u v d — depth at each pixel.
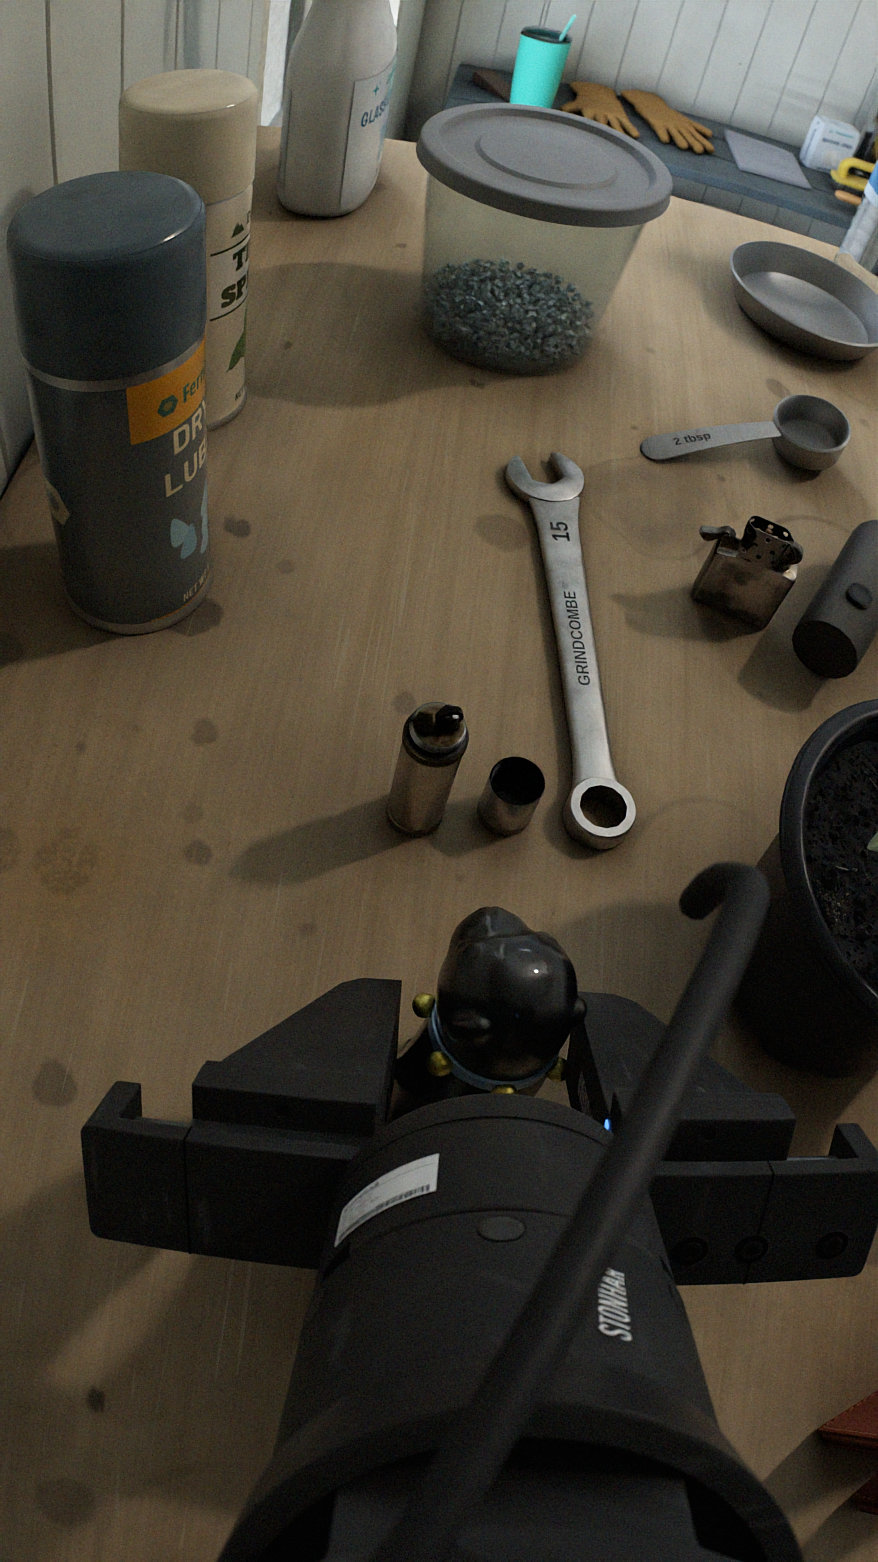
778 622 0.427
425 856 0.352
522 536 0.428
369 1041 0.225
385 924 0.339
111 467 0.301
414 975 0.332
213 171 0.317
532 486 0.435
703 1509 0.079
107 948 0.321
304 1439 0.088
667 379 0.499
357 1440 0.078
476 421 0.460
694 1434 0.078
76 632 0.376
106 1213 0.176
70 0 0.296
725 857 0.368
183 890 0.334
